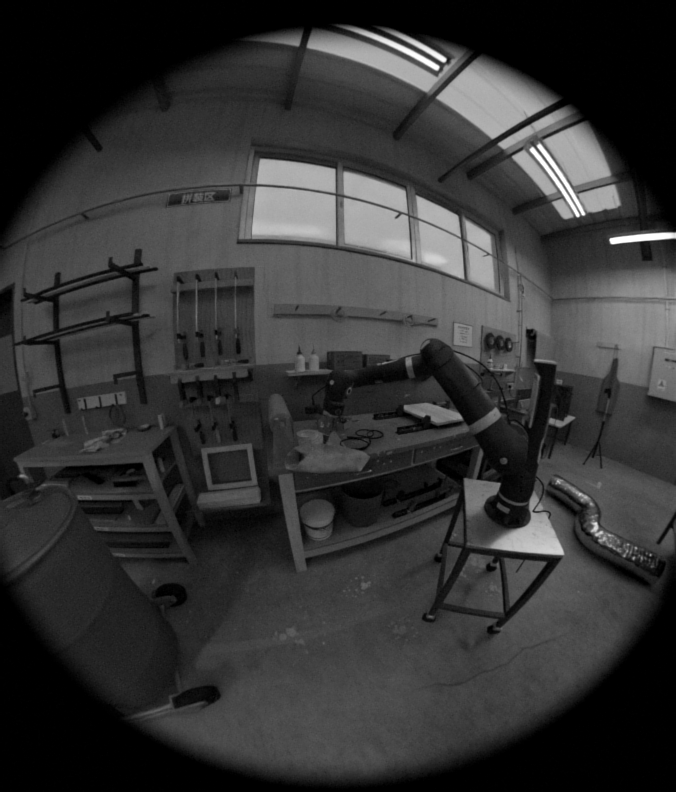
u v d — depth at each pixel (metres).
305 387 1.440
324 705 0.371
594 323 1.820
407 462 1.122
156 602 0.612
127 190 0.619
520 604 0.482
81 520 0.321
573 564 0.732
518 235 1.864
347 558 1.186
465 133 0.864
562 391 2.088
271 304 1.231
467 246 1.717
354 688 0.444
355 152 1.055
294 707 0.353
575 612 0.454
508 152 0.866
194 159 0.723
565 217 1.398
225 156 0.794
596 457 1.868
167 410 1.148
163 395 1.119
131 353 0.977
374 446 1.043
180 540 0.935
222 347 1.164
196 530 1.297
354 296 1.395
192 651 0.495
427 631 0.672
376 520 1.270
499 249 1.892
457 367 0.574
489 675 0.377
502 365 1.982
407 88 0.545
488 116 0.594
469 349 1.894
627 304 1.248
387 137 1.063
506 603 0.582
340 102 0.739
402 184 1.340
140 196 0.646
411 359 0.814
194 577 0.913
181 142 0.621
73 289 0.636
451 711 0.280
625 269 1.106
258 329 1.244
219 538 1.265
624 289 1.224
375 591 0.942
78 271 0.659
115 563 0.394
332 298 1.349
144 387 1.051
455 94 0.493
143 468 0.953
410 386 1.735
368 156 1.094
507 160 0.999
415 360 0.800
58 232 0.467
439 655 0.540
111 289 0.814
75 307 0.721
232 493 1.184
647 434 1.184
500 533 0.568
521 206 1.591
